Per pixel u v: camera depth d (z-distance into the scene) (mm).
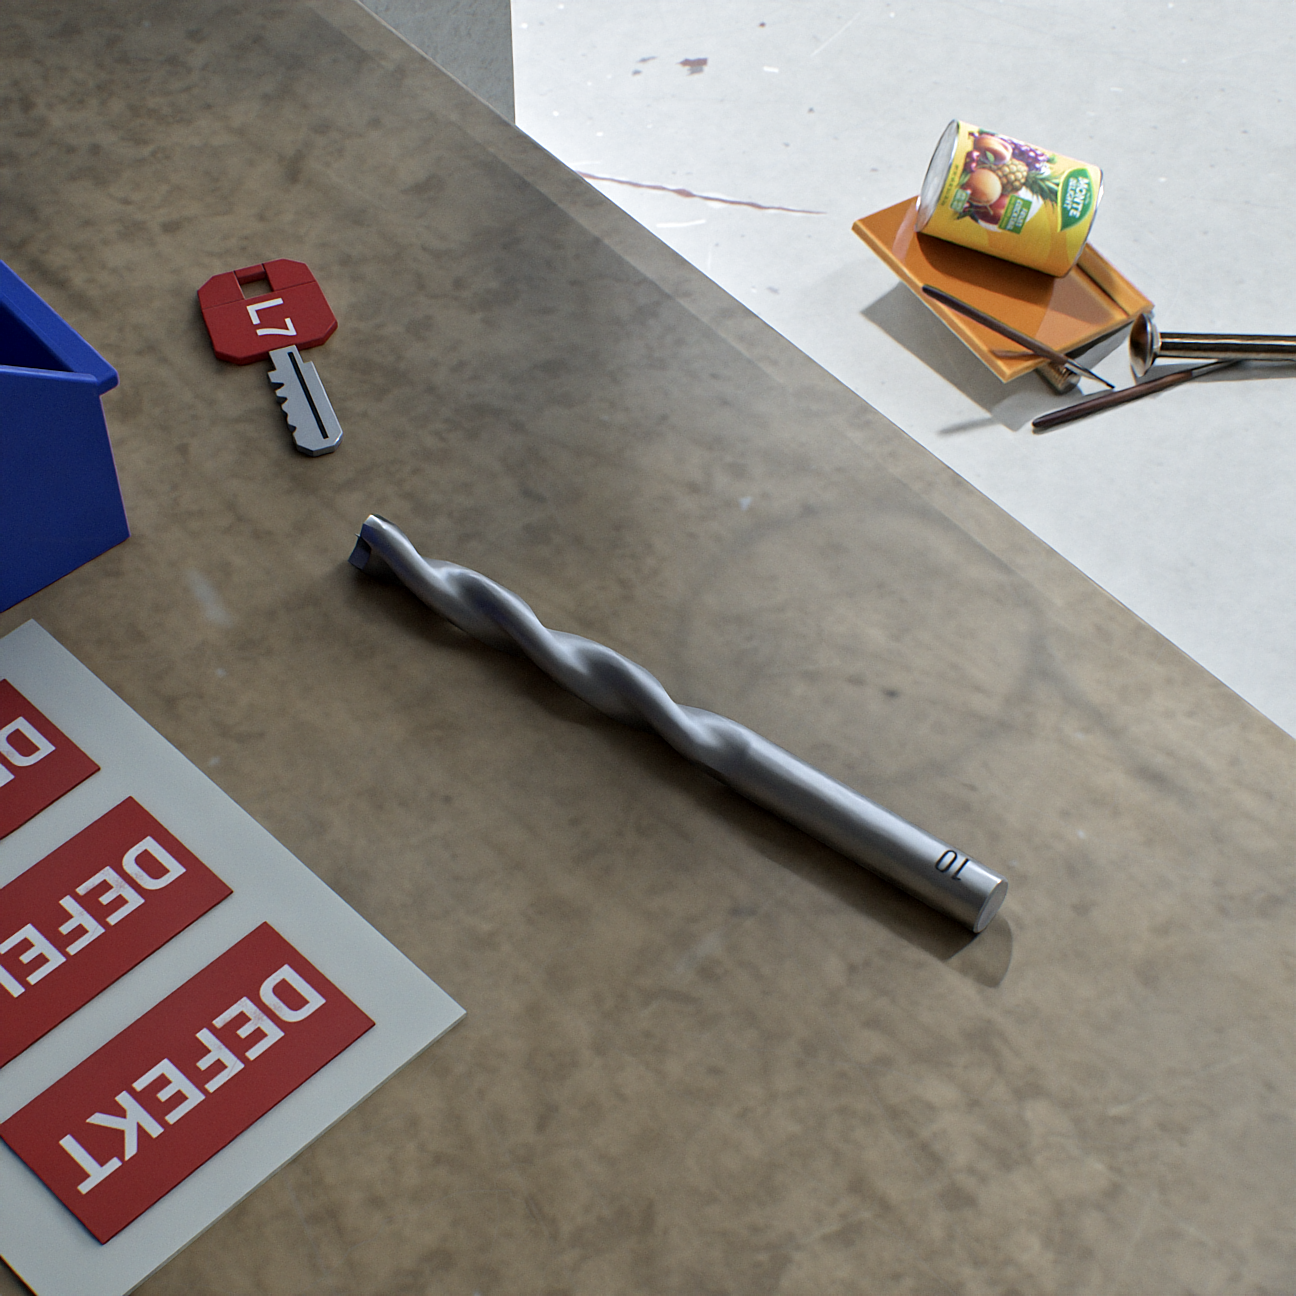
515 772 439
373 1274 384
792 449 485
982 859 429
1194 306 1802
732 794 437
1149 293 1809
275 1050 404
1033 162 1723
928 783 439
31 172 531
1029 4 2003
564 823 433
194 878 424
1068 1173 394
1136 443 1722
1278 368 1765
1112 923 422
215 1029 406
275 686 450
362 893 424
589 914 422
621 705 442
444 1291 382
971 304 1736
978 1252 386
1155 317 1795
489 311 507
